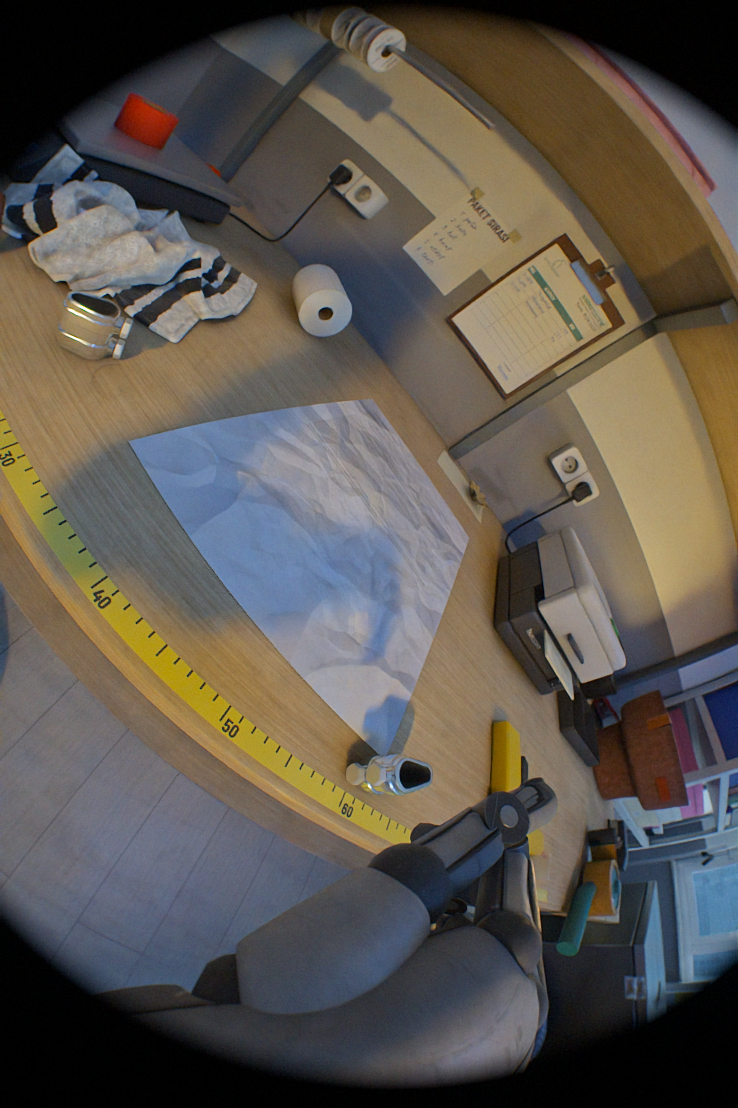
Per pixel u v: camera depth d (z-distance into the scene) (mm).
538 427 679
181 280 243
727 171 243
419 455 572
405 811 212
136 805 572
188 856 588
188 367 242
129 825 531
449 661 354
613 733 646
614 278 466
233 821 732
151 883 481
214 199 330
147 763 652
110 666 583
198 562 188
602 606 413
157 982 318
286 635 215
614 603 831
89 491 145
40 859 332
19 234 117
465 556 525
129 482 168
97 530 143
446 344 647
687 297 339
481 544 615
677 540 684
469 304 570
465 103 247
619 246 411
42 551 115
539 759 421
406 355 684
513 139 367
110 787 548
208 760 655
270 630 207
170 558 173
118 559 148
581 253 462
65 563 123
